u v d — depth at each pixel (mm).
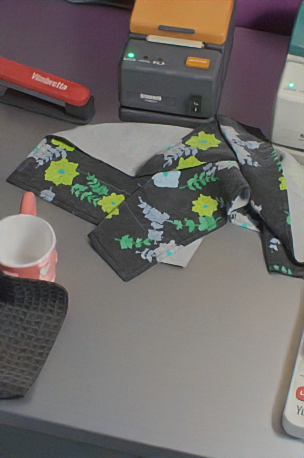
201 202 1144
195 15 1178
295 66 1137
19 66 1227
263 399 991
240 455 952
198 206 1140
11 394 978
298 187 1133
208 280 1083
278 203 1109
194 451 954
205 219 1128
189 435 965
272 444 960
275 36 1343
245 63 1307
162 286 1078
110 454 1257
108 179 1171
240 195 1131
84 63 1302
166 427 970
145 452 972
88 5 1380
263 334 1040
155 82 1161
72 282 1079
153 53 1165
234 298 1069
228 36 1205
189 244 1108
